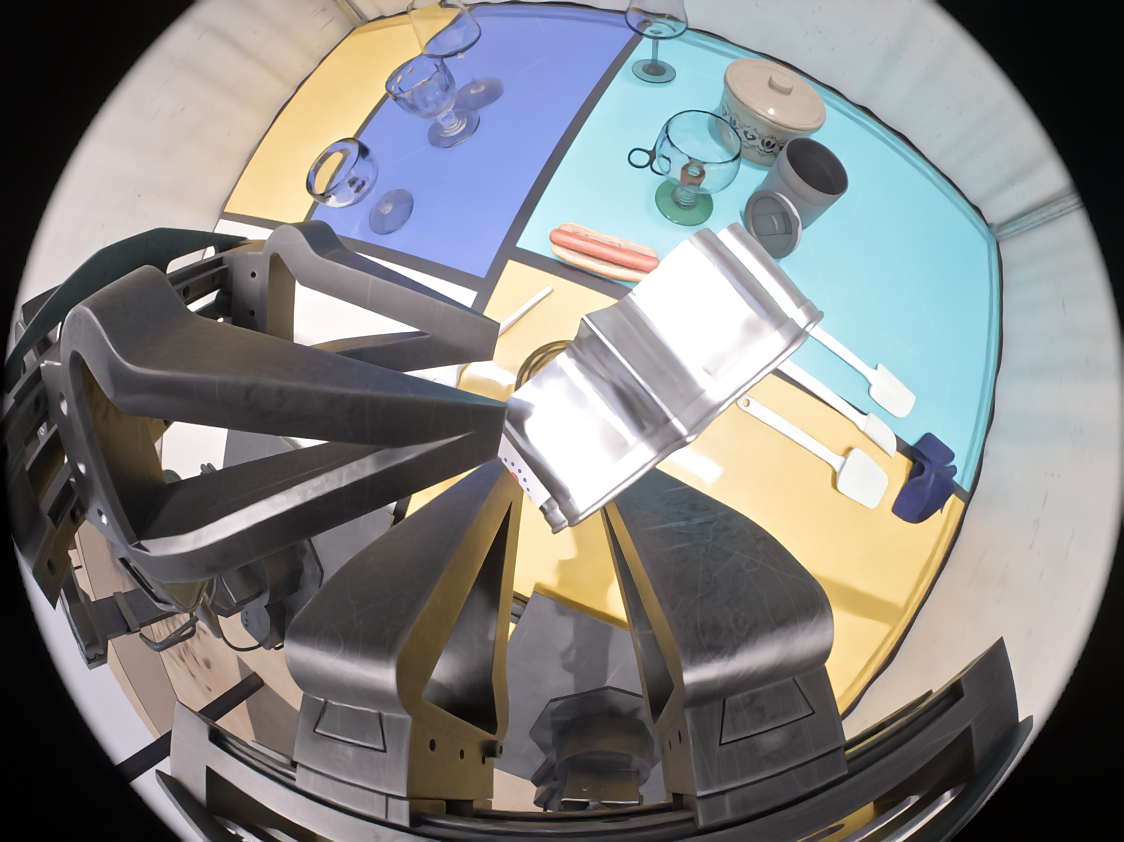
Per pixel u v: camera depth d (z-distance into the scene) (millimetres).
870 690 405
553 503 81
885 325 394
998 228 299
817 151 303
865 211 384
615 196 433
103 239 216
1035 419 242
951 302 368
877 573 410
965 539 362
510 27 429
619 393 66
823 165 316
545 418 70
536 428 70
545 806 401
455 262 462
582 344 66
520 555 471
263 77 375
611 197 433
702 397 61
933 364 383
